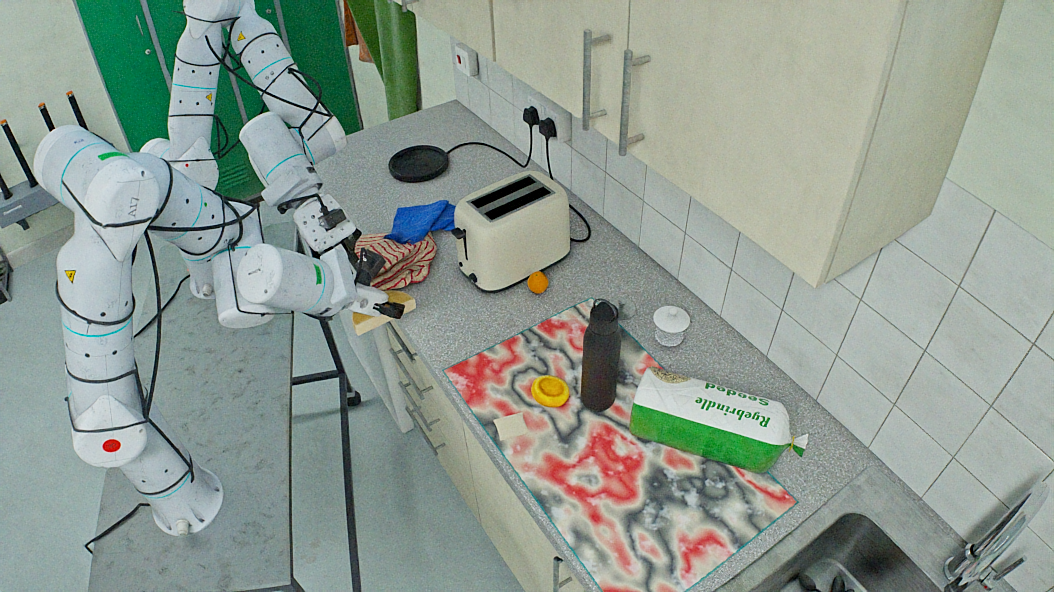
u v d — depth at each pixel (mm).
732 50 751
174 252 1813
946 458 1029
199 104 1351
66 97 2920
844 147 667
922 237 929
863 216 749
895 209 798
